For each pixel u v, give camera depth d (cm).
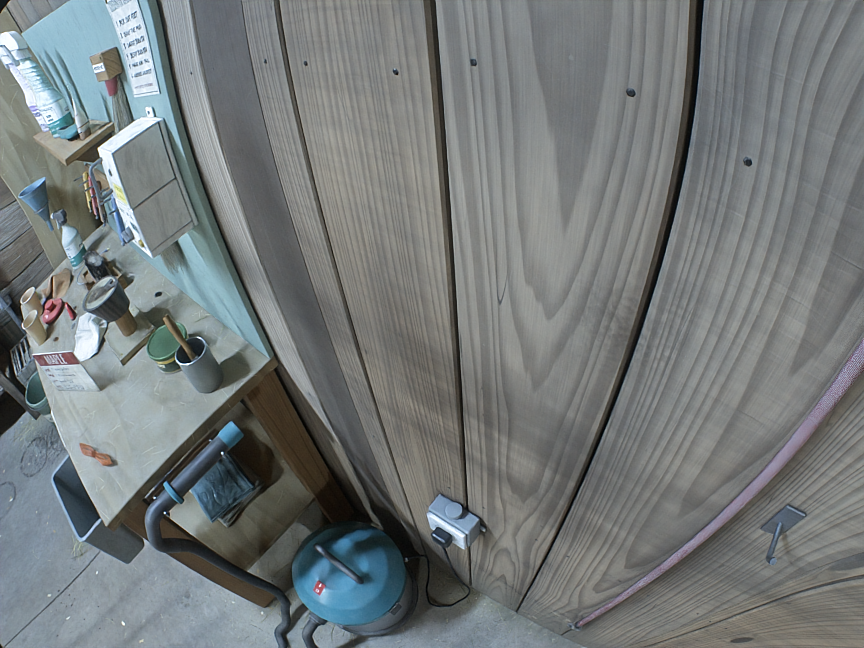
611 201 29.1
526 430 54.0
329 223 51.2
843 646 40.1
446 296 46.8
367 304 57.6
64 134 74.3
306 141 44.1
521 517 72.6
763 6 14.5
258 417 104.2
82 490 90.4
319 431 115.9
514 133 30.2
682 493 43.1
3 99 96.2
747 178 21.6
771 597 43.5
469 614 133.7
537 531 72.7
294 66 37.7
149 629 121.7
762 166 20.4
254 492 135.8
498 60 26.9
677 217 26.7
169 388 91.7
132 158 56.0
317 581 107.1
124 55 53.5
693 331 31.1
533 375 46.5
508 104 28.9
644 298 32.5
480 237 38.8
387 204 43.1
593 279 34.3
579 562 71.5
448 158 35.3
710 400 33.7
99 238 140.8
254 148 50.7
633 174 26.7
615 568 64.9
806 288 22.5
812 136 16.8
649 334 34.0
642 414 40.0
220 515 126.5
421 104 33.0
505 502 72.3
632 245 30.2
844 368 20.7
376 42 31.1
